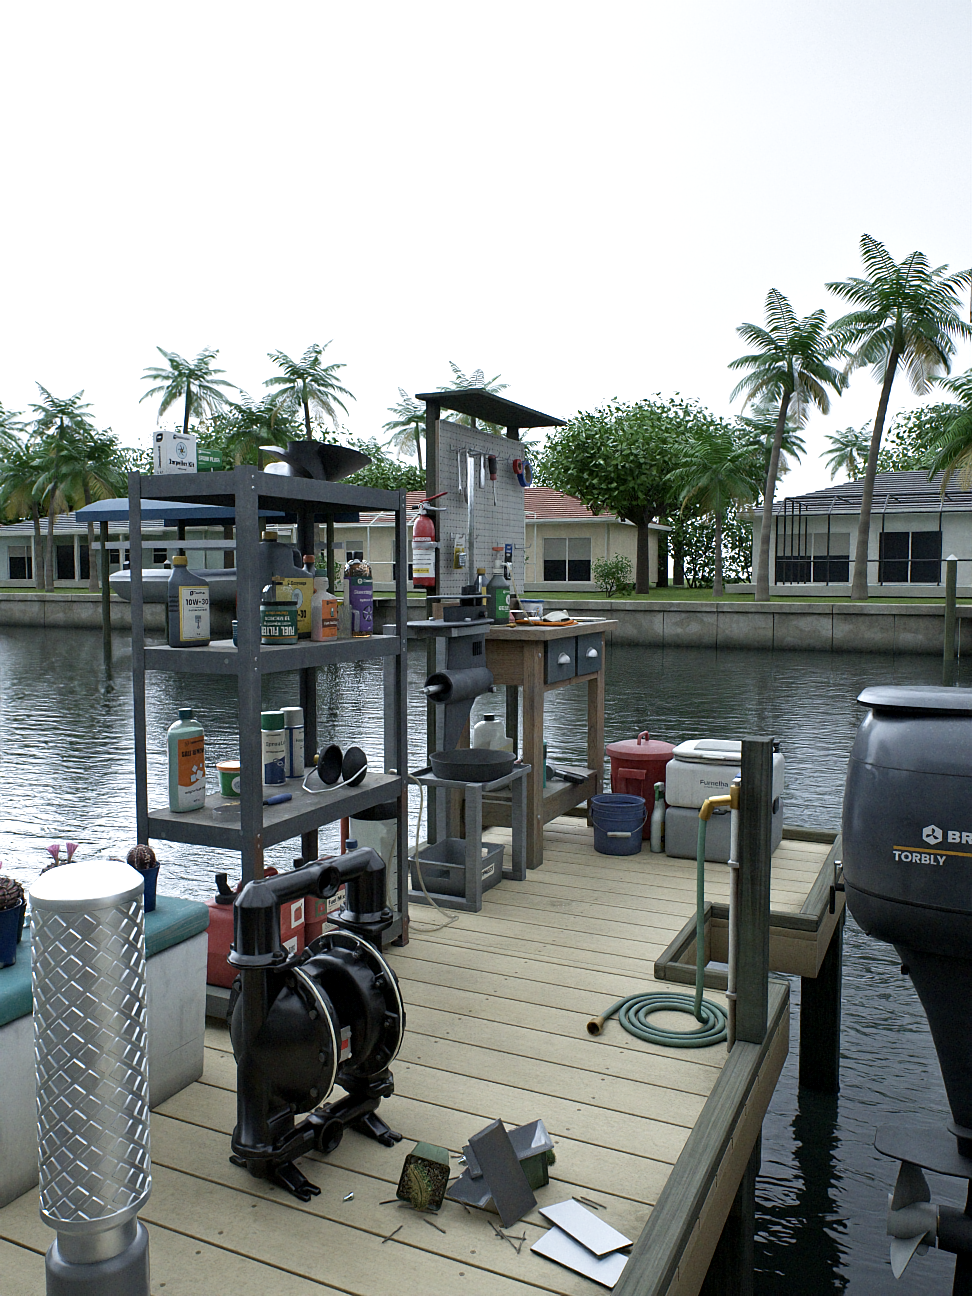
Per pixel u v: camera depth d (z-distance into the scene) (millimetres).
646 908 3305
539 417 4208
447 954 2906
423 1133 1978
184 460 2484
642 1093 2130
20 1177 1773
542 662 3740
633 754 4083
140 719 2441
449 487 3852
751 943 2244
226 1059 2279
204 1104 2086
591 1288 1550
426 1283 1560
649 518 40239
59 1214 586
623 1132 1982
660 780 4114
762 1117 2275
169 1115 2045
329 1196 1778
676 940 2891
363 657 2722
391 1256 1622
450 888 3362
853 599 31733
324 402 41495
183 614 2451
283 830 2424
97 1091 581
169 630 2464
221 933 2432
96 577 45097
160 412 41107
